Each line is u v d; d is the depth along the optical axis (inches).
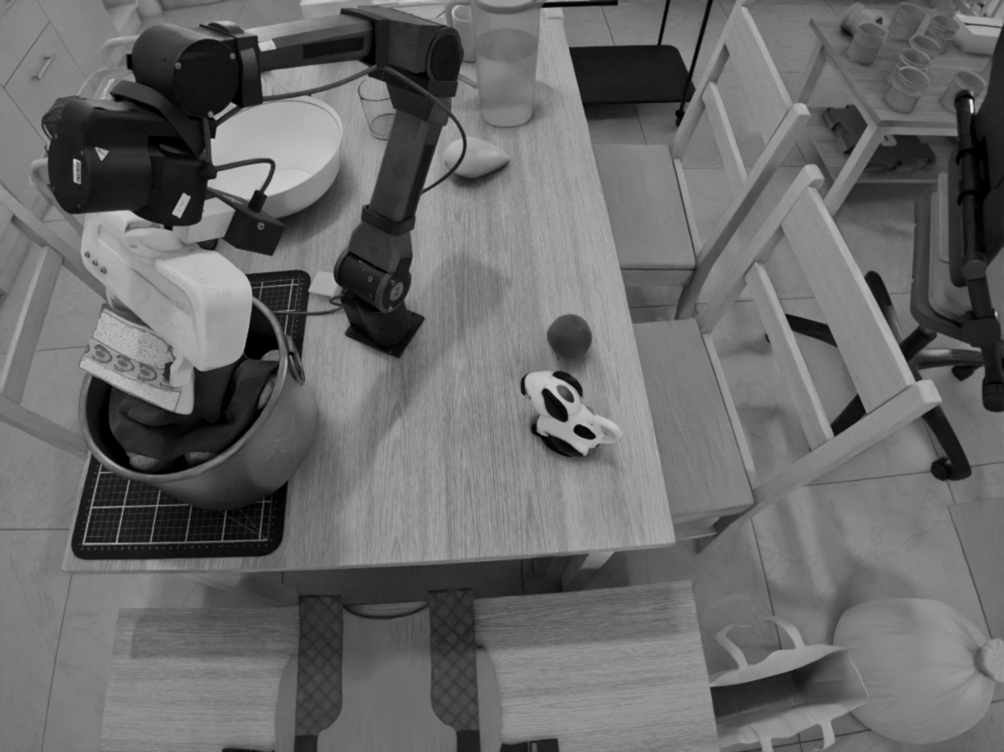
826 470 33.15
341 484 28.94
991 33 64.34
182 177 15.86
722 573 53.59
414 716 33.22
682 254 49.74
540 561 47.50
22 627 51.98
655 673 34.19
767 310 37.72
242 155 39.08
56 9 79.15
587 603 36.40
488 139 41.19
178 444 23.49
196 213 16.97
